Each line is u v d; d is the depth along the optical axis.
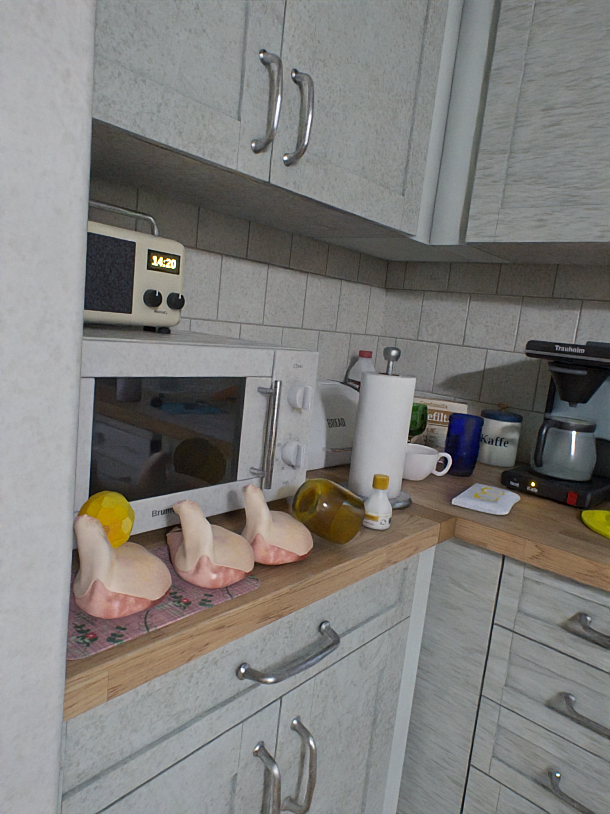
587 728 0.960
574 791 0.986
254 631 0.712
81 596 0.581
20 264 0.347
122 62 0.729
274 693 0.769
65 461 0.392
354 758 0.996
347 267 1.678
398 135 1.195
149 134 0.765
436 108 1.318
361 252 1.687
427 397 1.694
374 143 1.140
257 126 0.900
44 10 0.332
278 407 0.868
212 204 1.186
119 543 0.638
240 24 0.852
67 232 0.365
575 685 0.975
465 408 1.633
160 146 0.799
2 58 0.321
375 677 1.001
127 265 0.875
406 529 0.946
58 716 0.428
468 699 1.094
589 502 1.161
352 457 1.083
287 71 0.926
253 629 0.662
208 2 0.805
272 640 0.757
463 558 1.085
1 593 0.376
